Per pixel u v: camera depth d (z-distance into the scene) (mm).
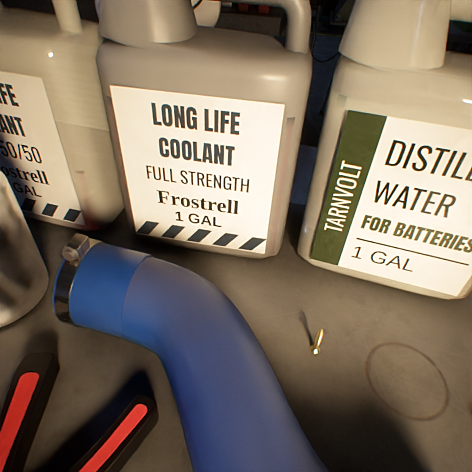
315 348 325
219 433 208
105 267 291
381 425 282
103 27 295
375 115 282
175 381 252
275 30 1467
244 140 315
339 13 1559
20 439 246
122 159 359
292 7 281
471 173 286
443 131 273
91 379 301
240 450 200
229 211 369
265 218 366
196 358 242
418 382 310
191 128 317
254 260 412
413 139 284
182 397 240
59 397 289
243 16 1457
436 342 341
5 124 358
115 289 283
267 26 1464
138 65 291
